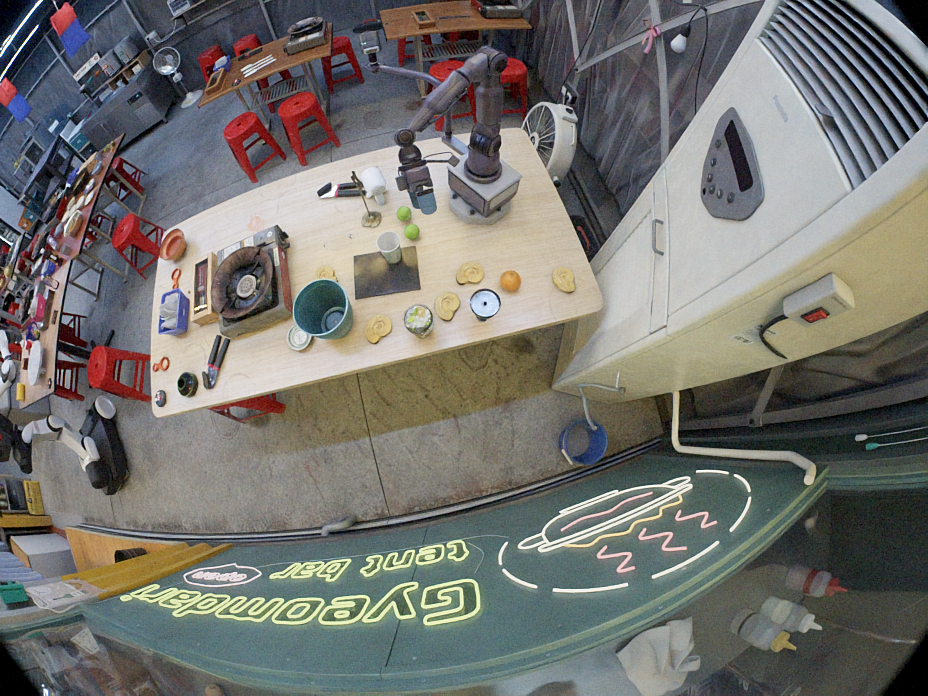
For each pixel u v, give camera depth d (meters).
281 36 2.610
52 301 1.119
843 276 0.280
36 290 1.050
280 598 0.710
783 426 0.876
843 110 0.172
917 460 0.175
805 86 0.247
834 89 0.178
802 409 0.777
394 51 2.639
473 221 1.201
